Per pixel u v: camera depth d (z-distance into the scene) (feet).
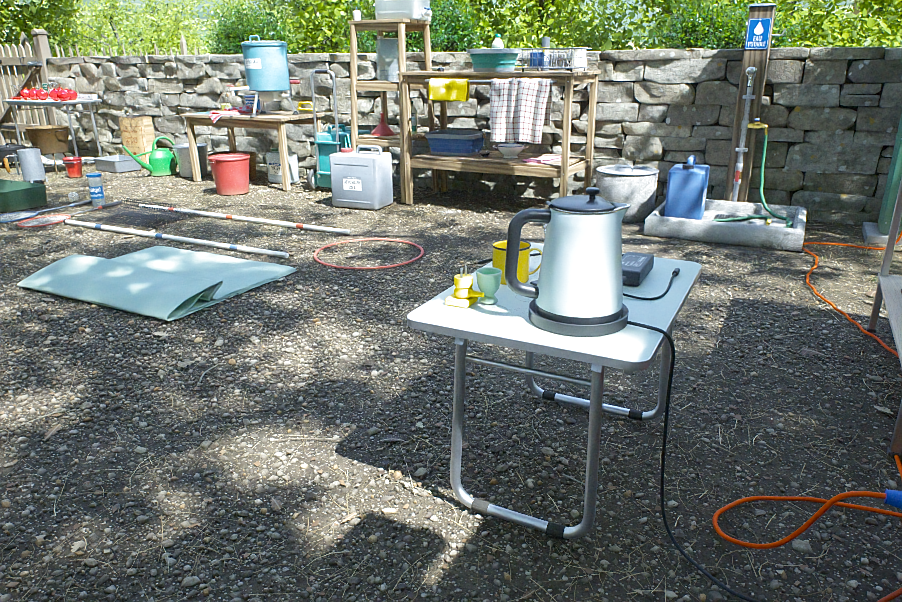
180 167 17.507
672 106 12.997
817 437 5.407
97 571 4.046
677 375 6.452
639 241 11.097
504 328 3.932
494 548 4.167
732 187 12.509
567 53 13.579
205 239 11.471
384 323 7.834
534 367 6.669
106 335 7.548
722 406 5.893
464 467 5.037
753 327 7.632
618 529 4.368
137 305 8.086
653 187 12.339
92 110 20.754
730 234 10.840
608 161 13.901
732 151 12.320
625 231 11.821
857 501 4.628
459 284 4.236
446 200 14.580
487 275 4.215
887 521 4.429
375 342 7.254
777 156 12.458
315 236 11.641
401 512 4.557
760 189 12.153
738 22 15.457
